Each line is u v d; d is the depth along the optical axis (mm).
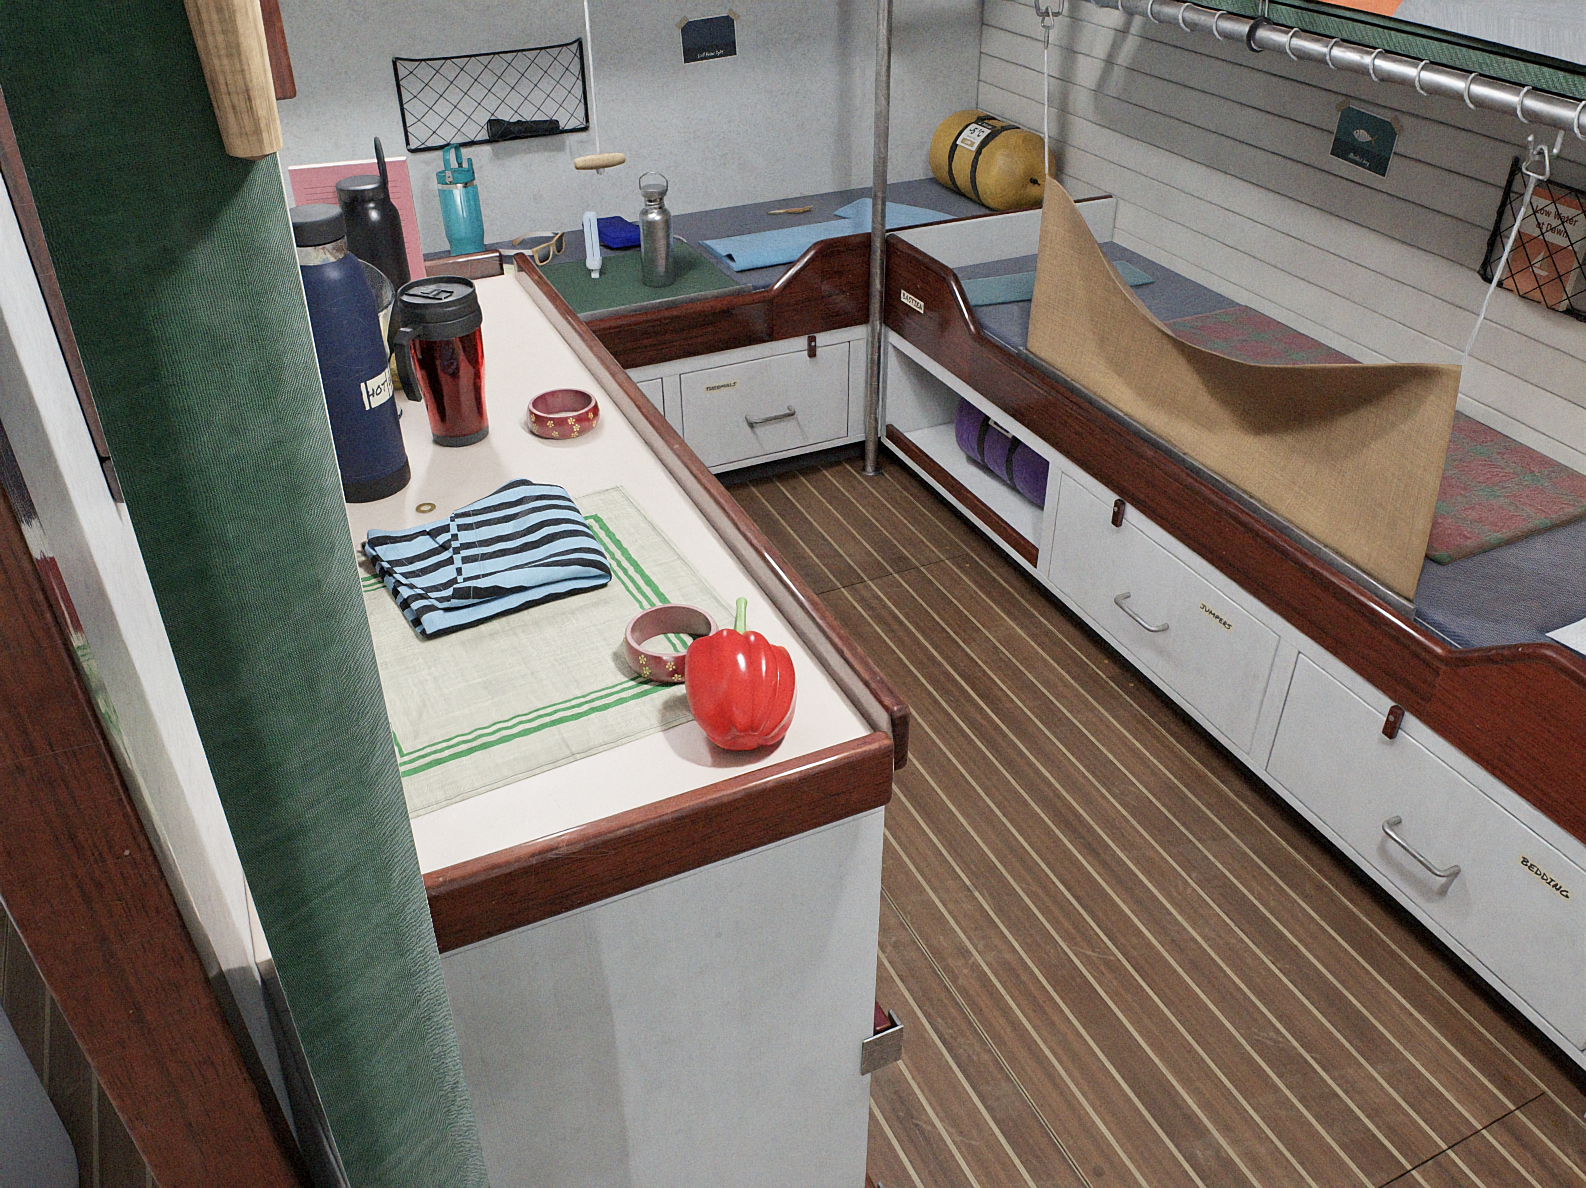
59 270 379
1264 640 1997
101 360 397
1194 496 2063
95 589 579
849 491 3040
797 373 2927
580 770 931
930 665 2467
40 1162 1445
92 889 514
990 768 2219
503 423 1409
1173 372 2163
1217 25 1788
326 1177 839
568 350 1576
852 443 3164
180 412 421
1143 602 2272
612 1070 1002
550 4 2874
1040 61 3167
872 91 3325
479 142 2959
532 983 909
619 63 3011
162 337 407
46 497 519
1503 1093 1662
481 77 2894
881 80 2581
